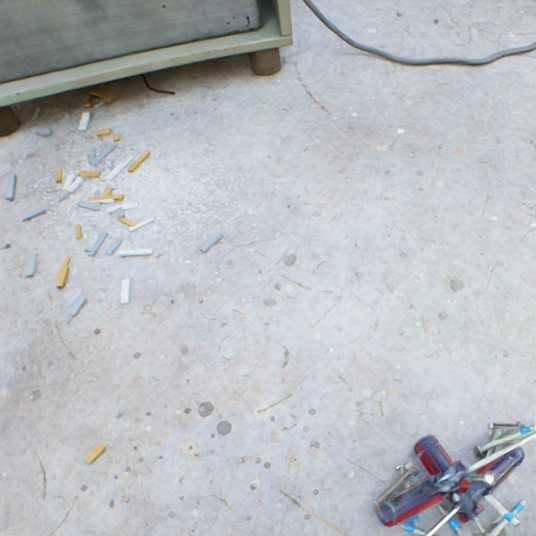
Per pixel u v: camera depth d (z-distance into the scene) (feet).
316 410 1.327
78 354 1.345
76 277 1.414
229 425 1.307
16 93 1.409
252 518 1.247
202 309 1.394
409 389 1.353
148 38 1.421
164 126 1.596
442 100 1.676
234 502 1.256
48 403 1.304
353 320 1.401
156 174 1.531
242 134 1.590
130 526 1.228
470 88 1.704
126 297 1.372
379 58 1.733
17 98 1.424
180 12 1.374
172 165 1.543
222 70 1.688
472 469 1.126
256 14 1.448
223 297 1.407
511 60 1.770
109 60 1.453
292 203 1.508
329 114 1.630
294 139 1.589
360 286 1.432
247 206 1.500
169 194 1.507
